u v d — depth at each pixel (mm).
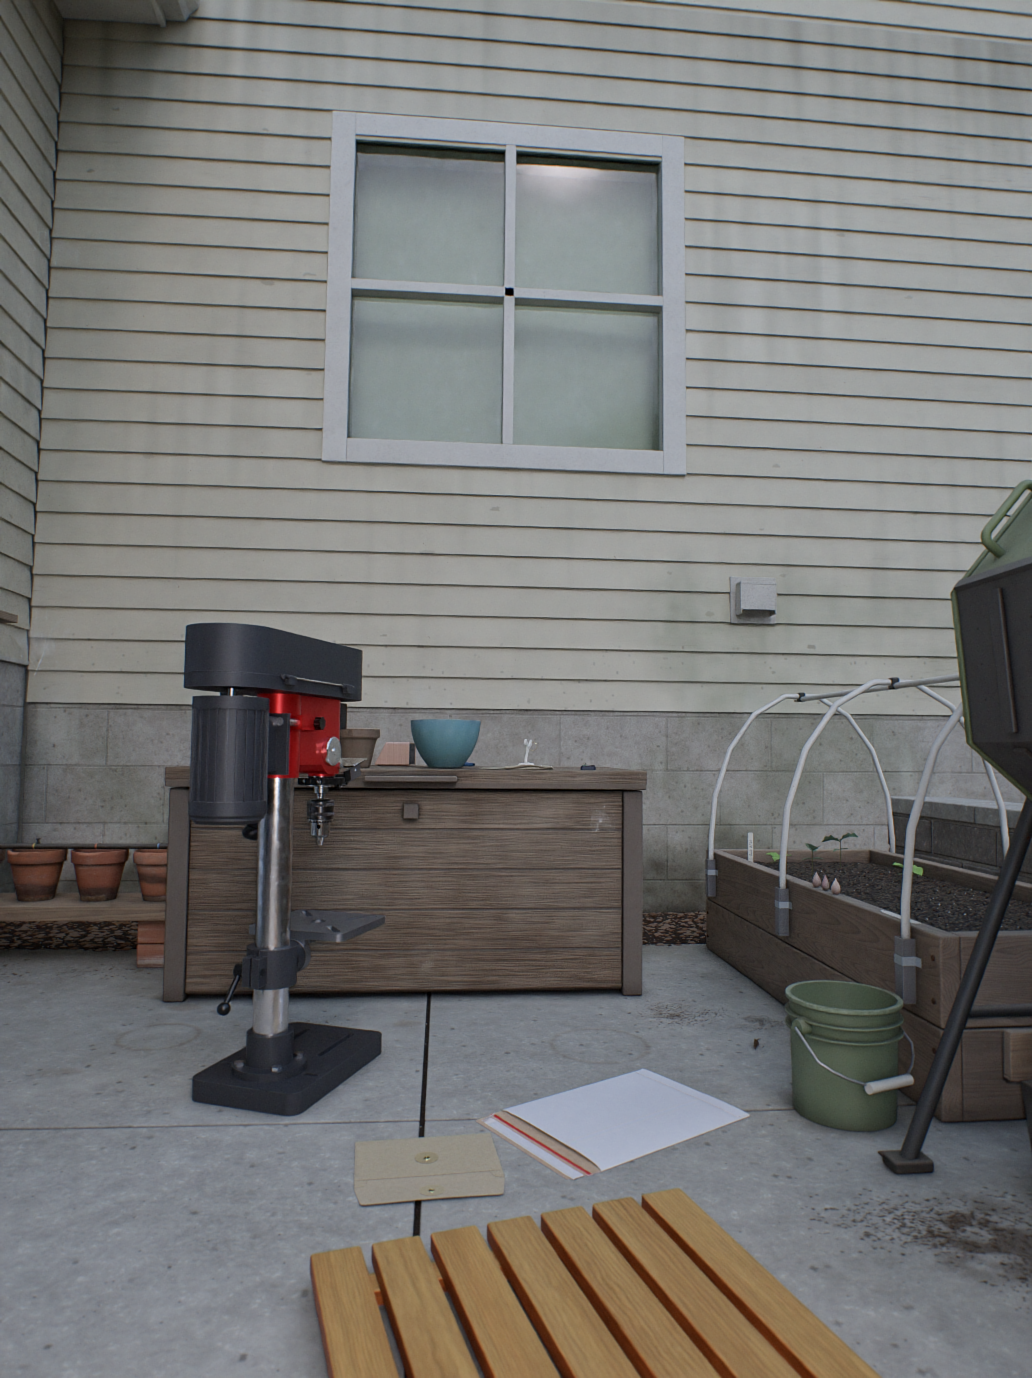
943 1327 875
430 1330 812
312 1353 831
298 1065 1464
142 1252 995
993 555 1208
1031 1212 1098
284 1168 1204
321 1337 854
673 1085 1510
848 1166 1224
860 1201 1127
